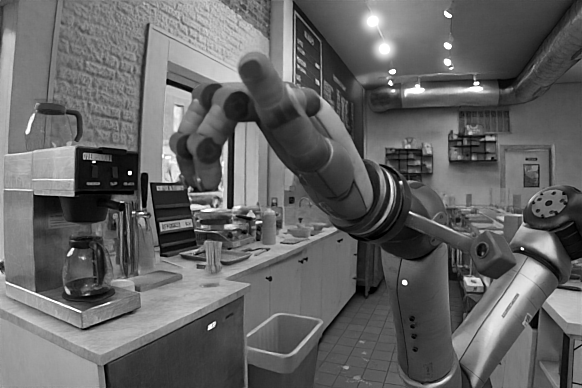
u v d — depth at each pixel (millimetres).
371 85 7026
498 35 4139
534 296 448
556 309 923
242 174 3350
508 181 6276
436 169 6805
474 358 440
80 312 778
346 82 5841
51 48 1392
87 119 1625
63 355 751
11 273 931
